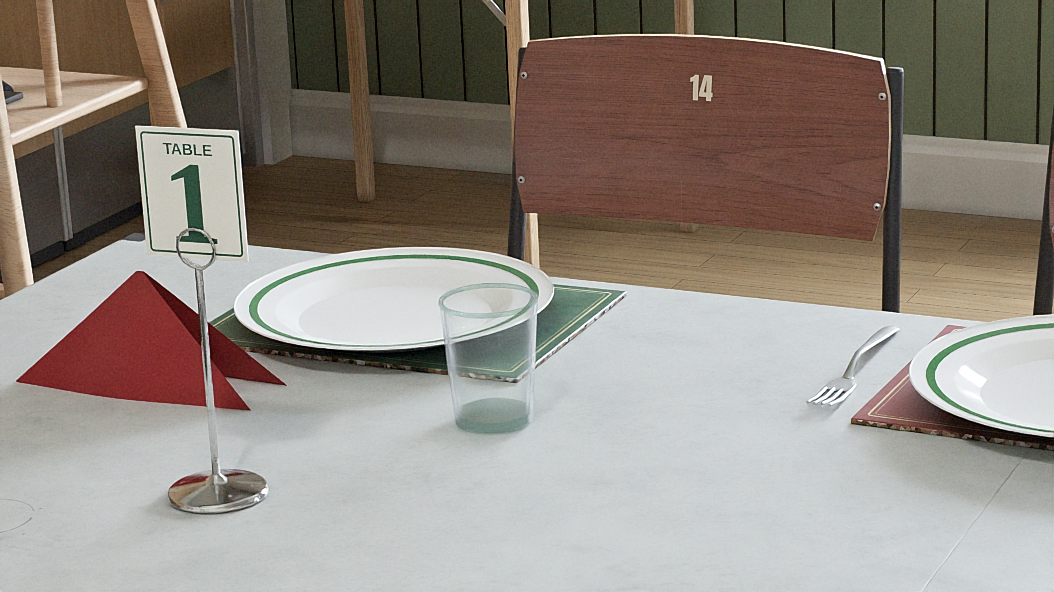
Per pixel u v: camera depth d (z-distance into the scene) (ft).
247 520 5.835
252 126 17.788
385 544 5.676
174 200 5.778
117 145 16.477
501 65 17.285
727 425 6.258
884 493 5.824
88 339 6.664
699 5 16.546
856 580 5.398
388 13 17.535
